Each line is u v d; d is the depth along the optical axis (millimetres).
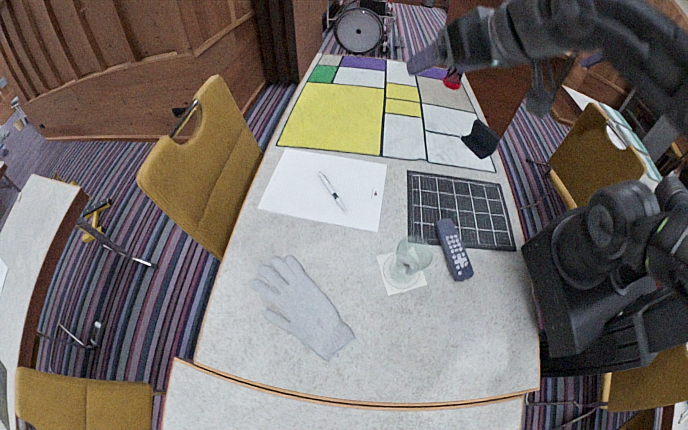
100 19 851
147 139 1758
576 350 268
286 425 320
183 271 1179
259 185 626
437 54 253
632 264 184
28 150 1841
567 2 92
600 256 259
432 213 591
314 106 830
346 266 512
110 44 1028
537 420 717
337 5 4371
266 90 2202
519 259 522
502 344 408
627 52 77
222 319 429
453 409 338
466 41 206
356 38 2567
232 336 412
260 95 2150
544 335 533
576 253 306
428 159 695
